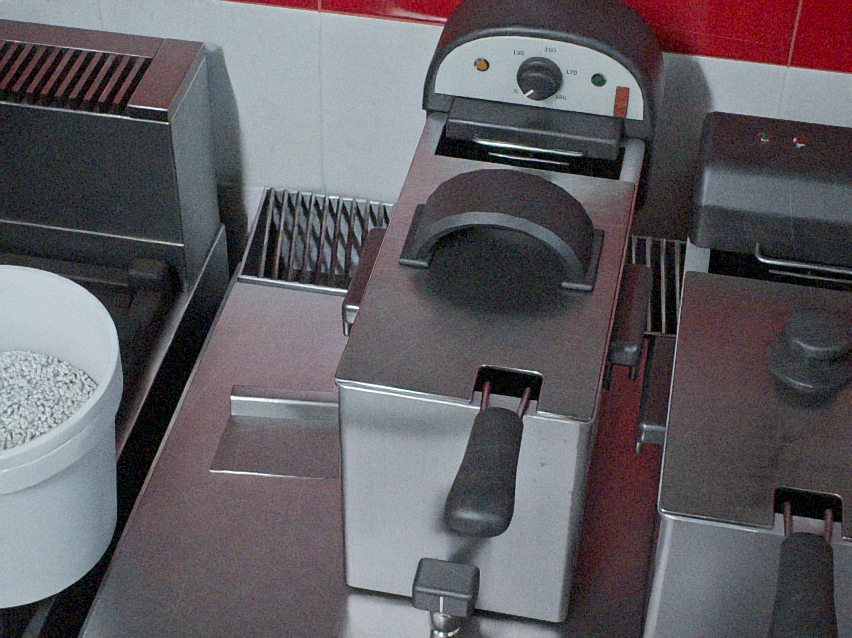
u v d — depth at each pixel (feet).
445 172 3.840
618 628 3.718
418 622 3.720
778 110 4.530
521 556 3.572
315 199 4.774
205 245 4.908
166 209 4.598
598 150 3.885
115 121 4.422
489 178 3.564
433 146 3.938
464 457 3.163
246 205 5.117
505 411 3.227
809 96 4.476
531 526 3.500
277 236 4.688
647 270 3.742
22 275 3.786
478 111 3.938
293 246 4.665
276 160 4.976
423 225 3.564
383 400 3.337
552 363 3.362
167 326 4.691
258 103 4.845
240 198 5.103
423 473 3.459
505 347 3.395
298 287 4.600
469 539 3.570
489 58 3.888
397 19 4.567
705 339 3.545
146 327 4.563
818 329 3.422
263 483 4.028
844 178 3.669
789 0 4.295
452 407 3.297
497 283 3.546
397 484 3.499
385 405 3.345
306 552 3.867
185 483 4.023
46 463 3.420
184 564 3.833
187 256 4.732
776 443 3.317
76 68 4.504
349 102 4.781
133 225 4.662
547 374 3.337
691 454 3.290
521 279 3.557
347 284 4.592
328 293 4.594
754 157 3.717
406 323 3.445
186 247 4.709
